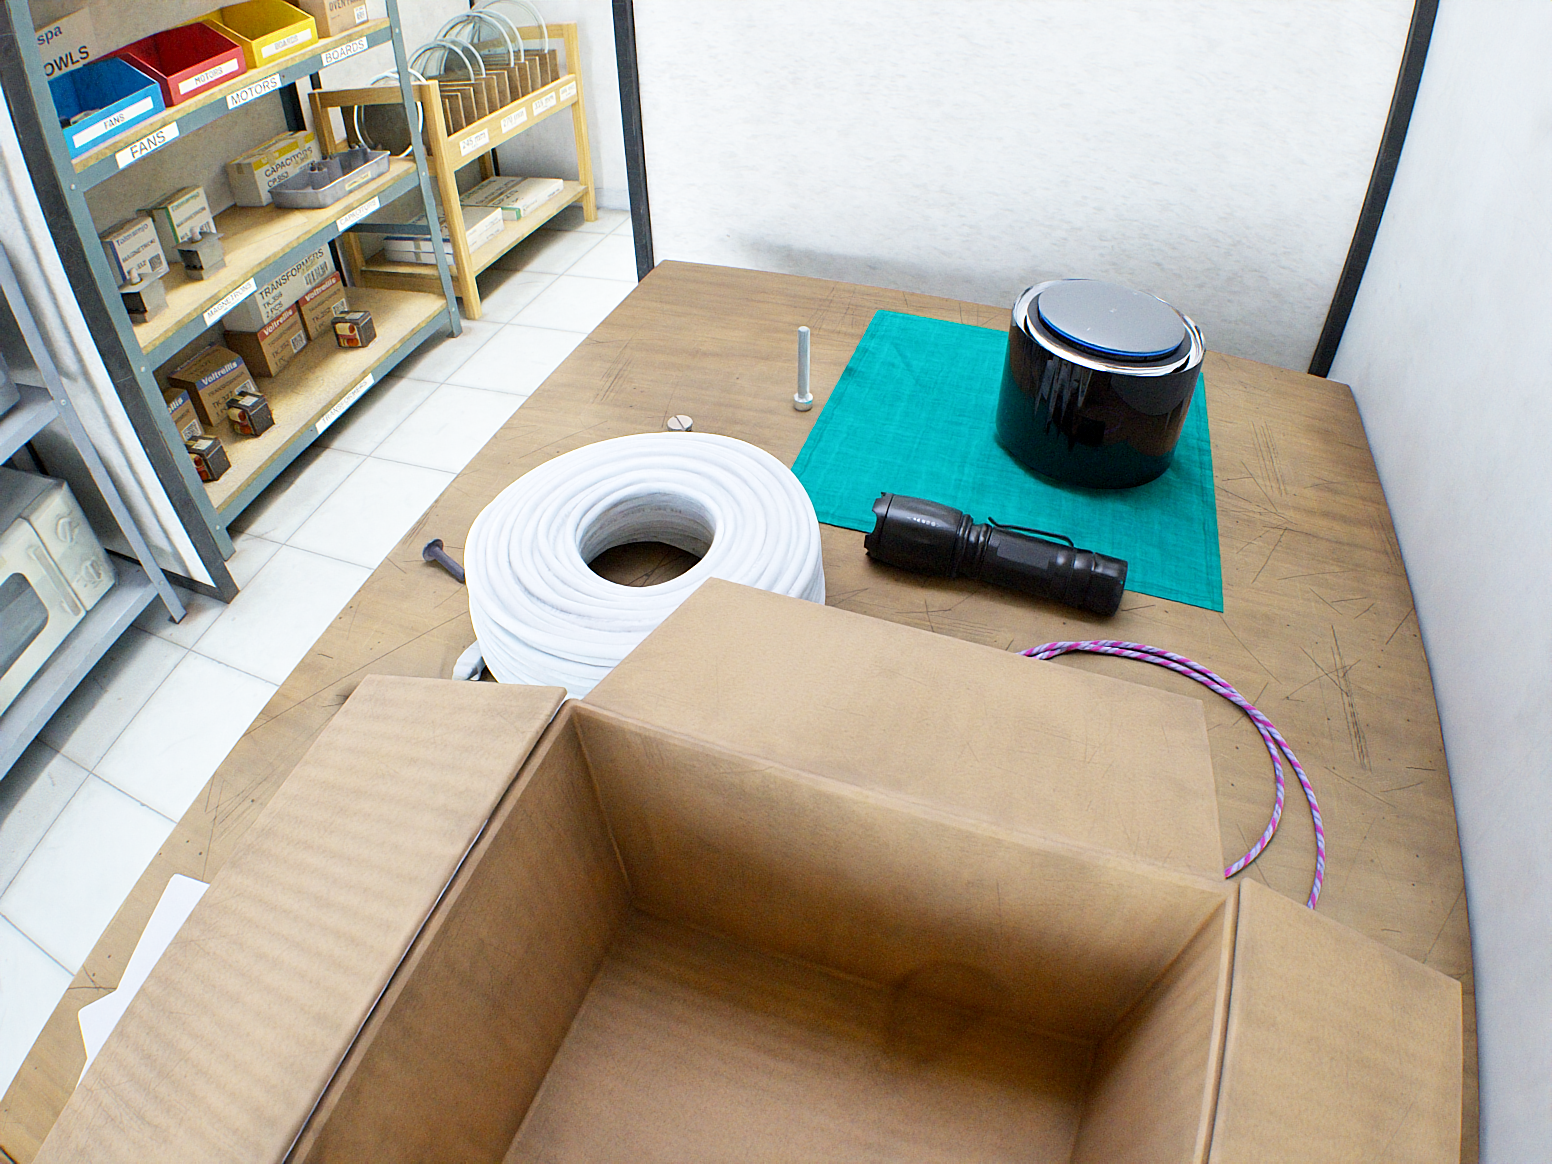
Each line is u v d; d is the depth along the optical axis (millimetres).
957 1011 305
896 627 310
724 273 724
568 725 249
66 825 1257
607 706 248
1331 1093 171
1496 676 354
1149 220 673
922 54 638
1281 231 638
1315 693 411
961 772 239
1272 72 555
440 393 2169
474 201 2687
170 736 1408
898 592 462
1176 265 691
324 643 436
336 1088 170
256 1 1554
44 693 1315
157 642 1568
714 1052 295
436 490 1890
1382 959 200
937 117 671
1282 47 539
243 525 1819
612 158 2881
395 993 188
